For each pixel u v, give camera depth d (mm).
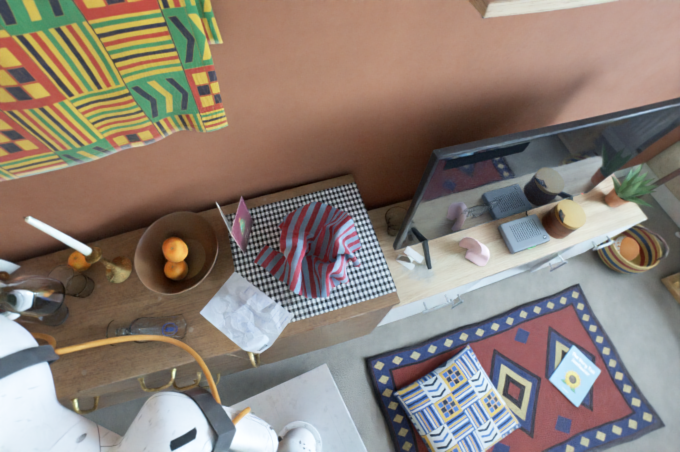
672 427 1443
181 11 419
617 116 796
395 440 1402
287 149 894
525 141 759
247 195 1028
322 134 882
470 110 971
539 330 1628
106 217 892
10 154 521
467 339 1604
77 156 572
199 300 878
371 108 846
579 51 854
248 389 1492
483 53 770
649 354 1583
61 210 803
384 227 1318
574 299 1697
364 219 994
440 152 718
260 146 849
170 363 803
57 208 791
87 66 443
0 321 289
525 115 1080
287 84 698
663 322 1658
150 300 872
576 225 1213
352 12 586
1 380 258
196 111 577
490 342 1600
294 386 923
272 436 389
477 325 1634
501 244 1298
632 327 1643
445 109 934
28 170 562
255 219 986
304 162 969
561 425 1432
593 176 1174
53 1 365
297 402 904
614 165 1134
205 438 298
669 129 974
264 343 837
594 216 1367
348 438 865
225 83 645
